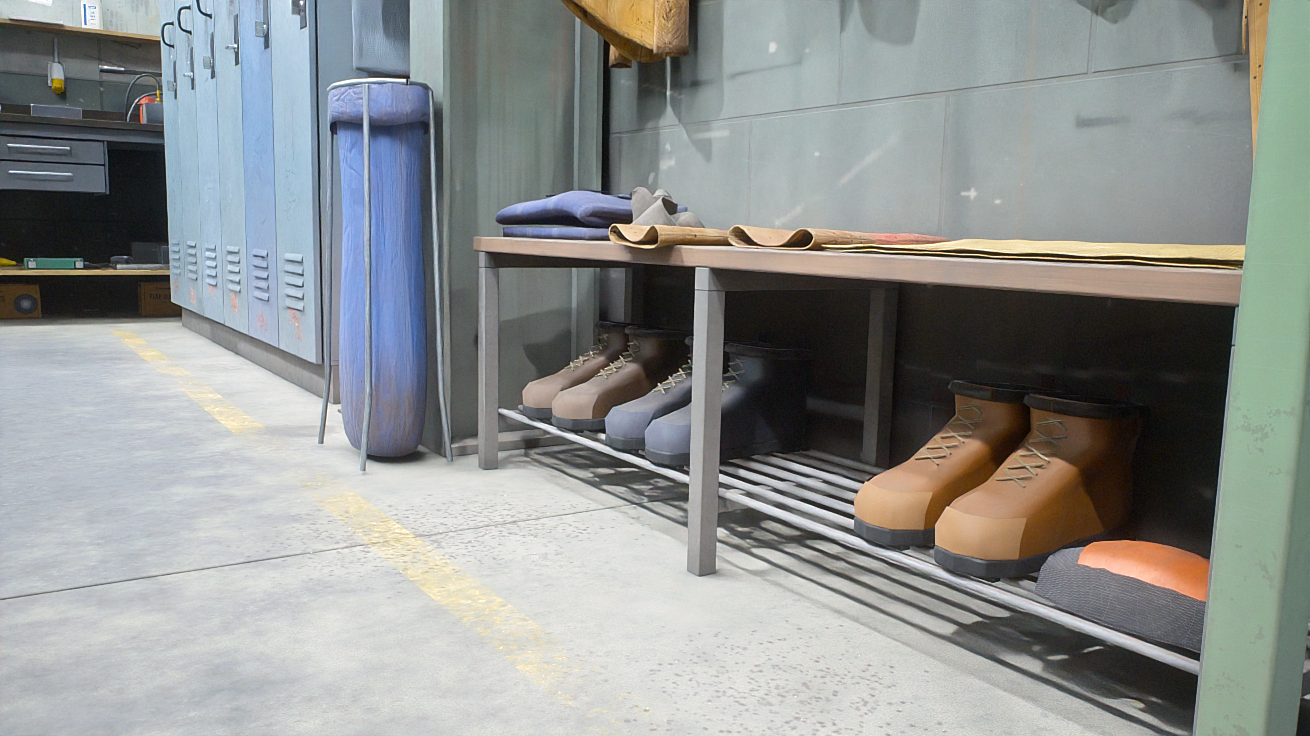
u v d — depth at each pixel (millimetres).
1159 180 1215
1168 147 1204
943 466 1175
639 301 2134
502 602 1288
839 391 1687
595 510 1732
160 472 1906
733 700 1034
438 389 2003
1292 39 552
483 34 2108
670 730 968
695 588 1356
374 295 1947
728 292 1921
